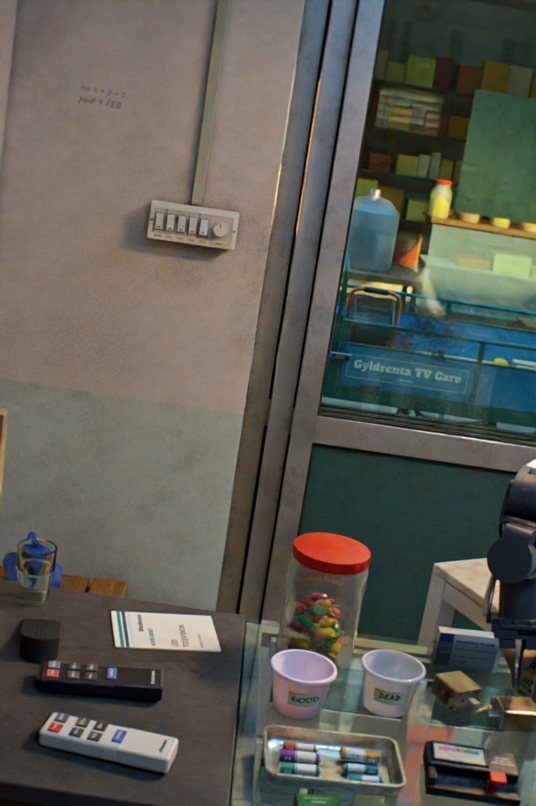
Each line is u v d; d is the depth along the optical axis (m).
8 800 1.204
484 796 1.274
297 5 2.478
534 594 1.410
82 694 1.380
